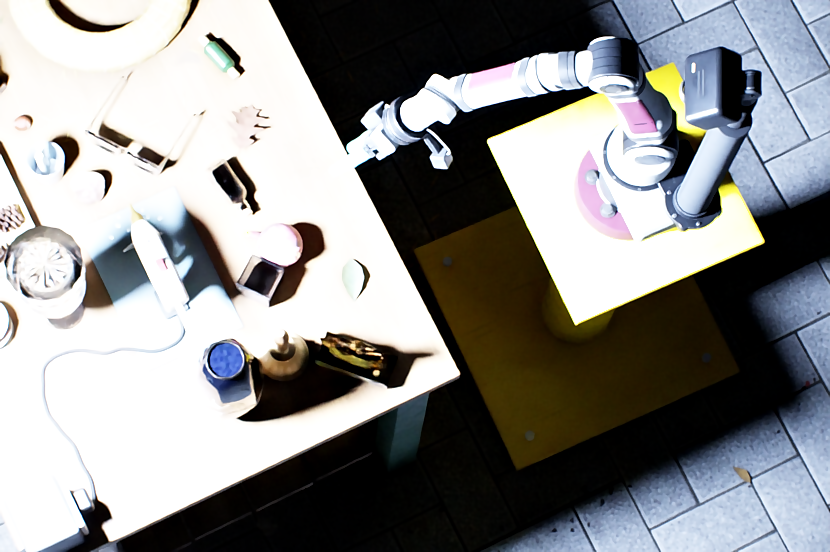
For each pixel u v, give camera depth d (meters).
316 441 3.748
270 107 3.891
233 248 3.826
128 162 3.857
